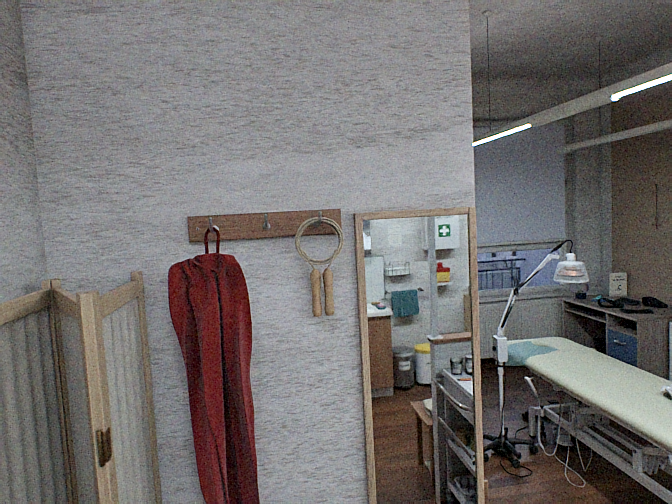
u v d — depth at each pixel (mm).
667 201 4599
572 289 5151
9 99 1141
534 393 3562
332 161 1365
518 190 5368
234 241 1342
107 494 935
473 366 1445
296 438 1408
